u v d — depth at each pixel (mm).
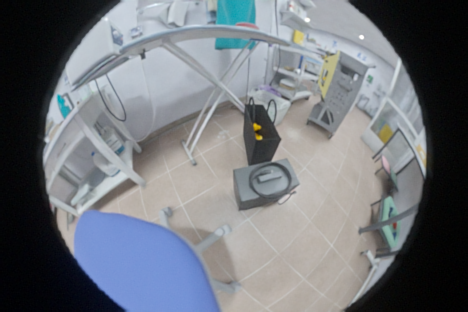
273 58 1226
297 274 371
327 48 2123
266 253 501
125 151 710
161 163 891
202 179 816
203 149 990
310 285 281
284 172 519
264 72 1358
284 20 690
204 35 391
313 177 817
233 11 415
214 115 1314
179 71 797
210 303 69
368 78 1471
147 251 108
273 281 366
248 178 504
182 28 214
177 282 82
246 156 948
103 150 359
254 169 512
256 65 1203
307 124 1225
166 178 806
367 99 1851
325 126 1041
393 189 425
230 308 232
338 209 616
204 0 302
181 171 851
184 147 976
